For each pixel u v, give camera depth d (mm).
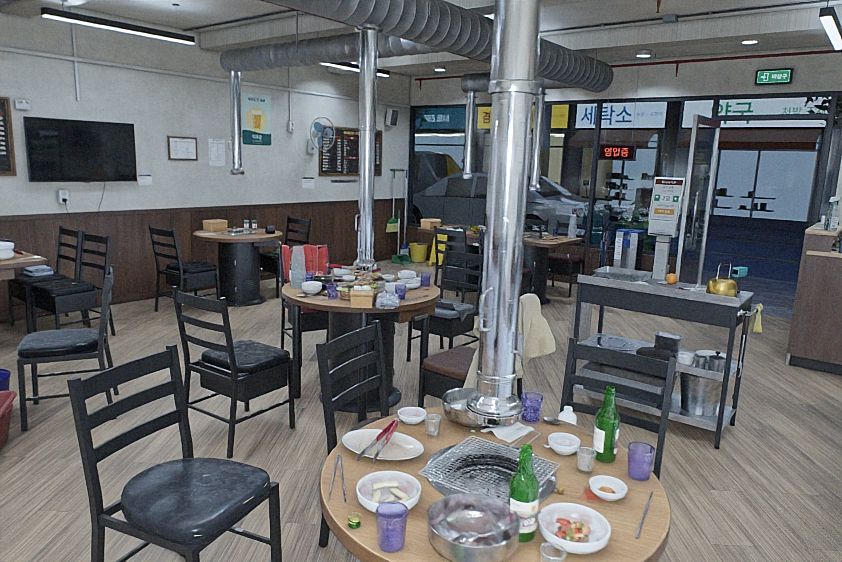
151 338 5061
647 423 2311
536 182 6695
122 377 2029
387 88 8853
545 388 4236
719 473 3132
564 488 1549
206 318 5729
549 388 4239
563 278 8082
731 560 2436
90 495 1892
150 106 6134
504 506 1341
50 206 5537
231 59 5862
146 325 5432
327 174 8148
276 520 2133
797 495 2944
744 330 3320
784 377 4632
